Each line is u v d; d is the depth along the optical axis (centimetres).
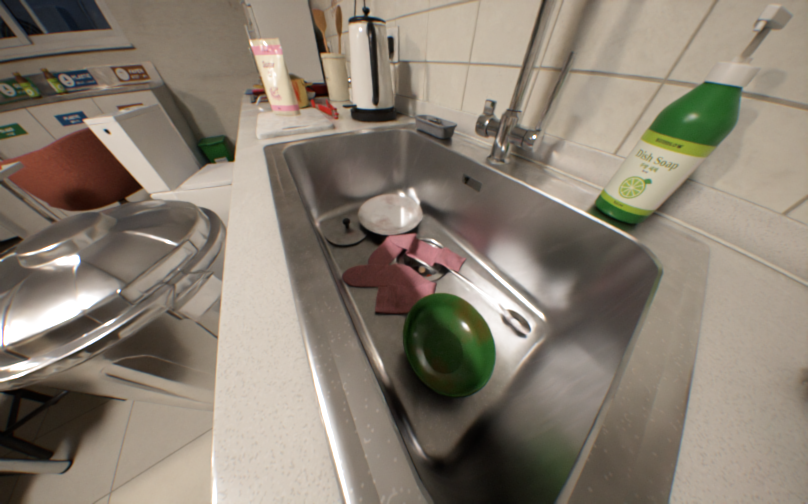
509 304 38.7
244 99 95.9
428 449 23.8
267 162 35.2
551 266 32.6
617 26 25.3
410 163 58.7
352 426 10.2
